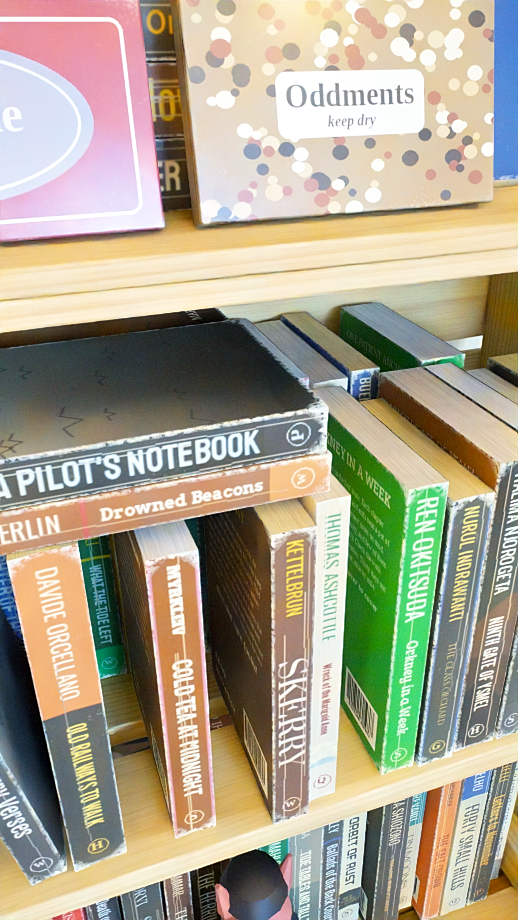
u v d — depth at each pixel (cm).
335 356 42.5
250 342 33.6
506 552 33.8
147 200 23.3
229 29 22.9
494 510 32.2
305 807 36.2
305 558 28.9
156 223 23.5
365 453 33.4
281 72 23.7
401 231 24.0
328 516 29.1
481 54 25.6
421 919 59.7
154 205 23.4
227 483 27.4
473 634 35.6
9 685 34.9
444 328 55.5
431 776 38.7
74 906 34.0
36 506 25.3
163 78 25.2
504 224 24.9
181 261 21.9
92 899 34.2
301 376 39.9
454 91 25.6
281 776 34.5
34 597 26.6
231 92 23.3
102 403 27.9
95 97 22.1
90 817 32.9
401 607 33.1
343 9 23.8
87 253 21.9
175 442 25.9
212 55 22.9
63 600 27.2
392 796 38.6
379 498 32.8
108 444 25.1
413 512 30.7
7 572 39.0
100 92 22.1
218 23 22.7
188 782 34.0
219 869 50.1
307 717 33.2
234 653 37.9
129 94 22.3
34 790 32.8
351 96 24.5
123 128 22.5
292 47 23.6
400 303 53.2
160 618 29.0
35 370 30.9
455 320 55.5
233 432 26.6
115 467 25.7
